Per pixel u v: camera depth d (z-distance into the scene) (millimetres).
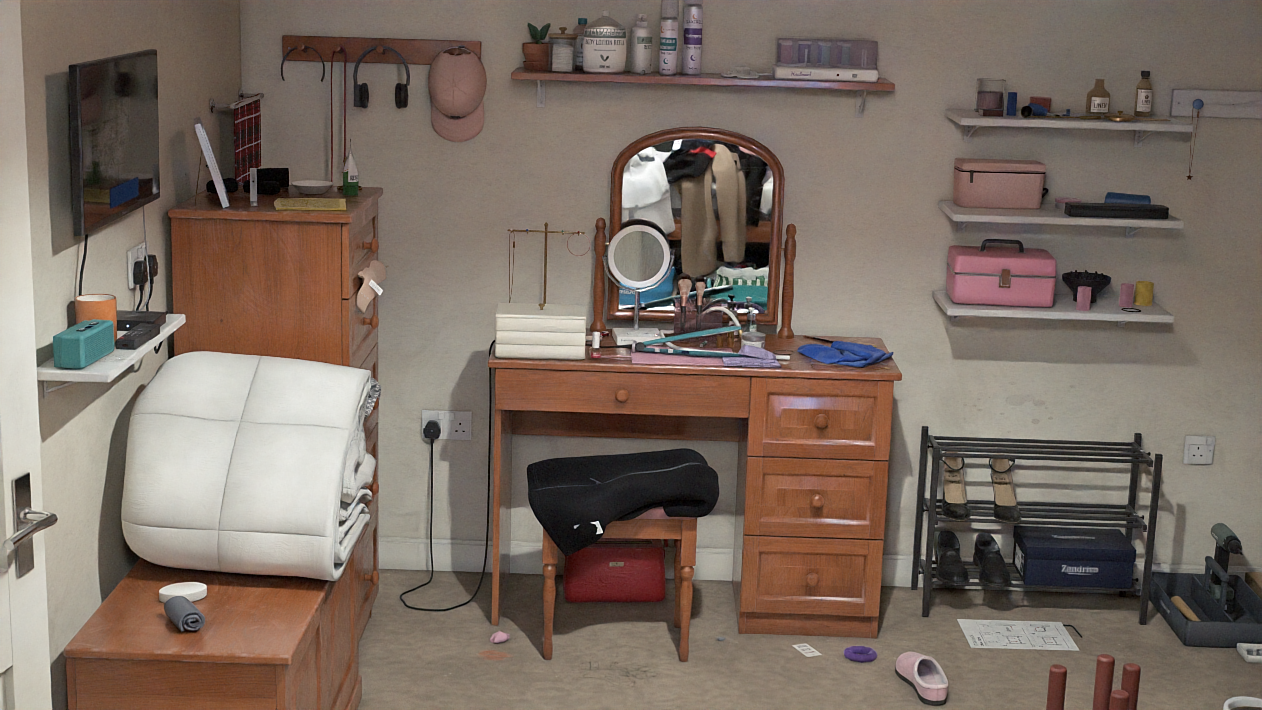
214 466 3786
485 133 5046
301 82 5025
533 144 5050
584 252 5115
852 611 4854
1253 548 5270
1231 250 5075
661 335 4927
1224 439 5198
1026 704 4487
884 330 5147
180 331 4306
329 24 4987
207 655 3442
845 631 4892
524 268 5129
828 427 4742
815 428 4744
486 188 5080
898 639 4890
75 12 3566
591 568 5056
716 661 4702
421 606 5031
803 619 4887
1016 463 5227
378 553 4904
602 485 4597
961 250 4965
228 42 4859
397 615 4958
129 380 4024
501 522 4906
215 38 4713
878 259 5102
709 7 4955
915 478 5244
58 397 3538
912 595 5231
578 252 5116
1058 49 4960
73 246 3600
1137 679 3401
